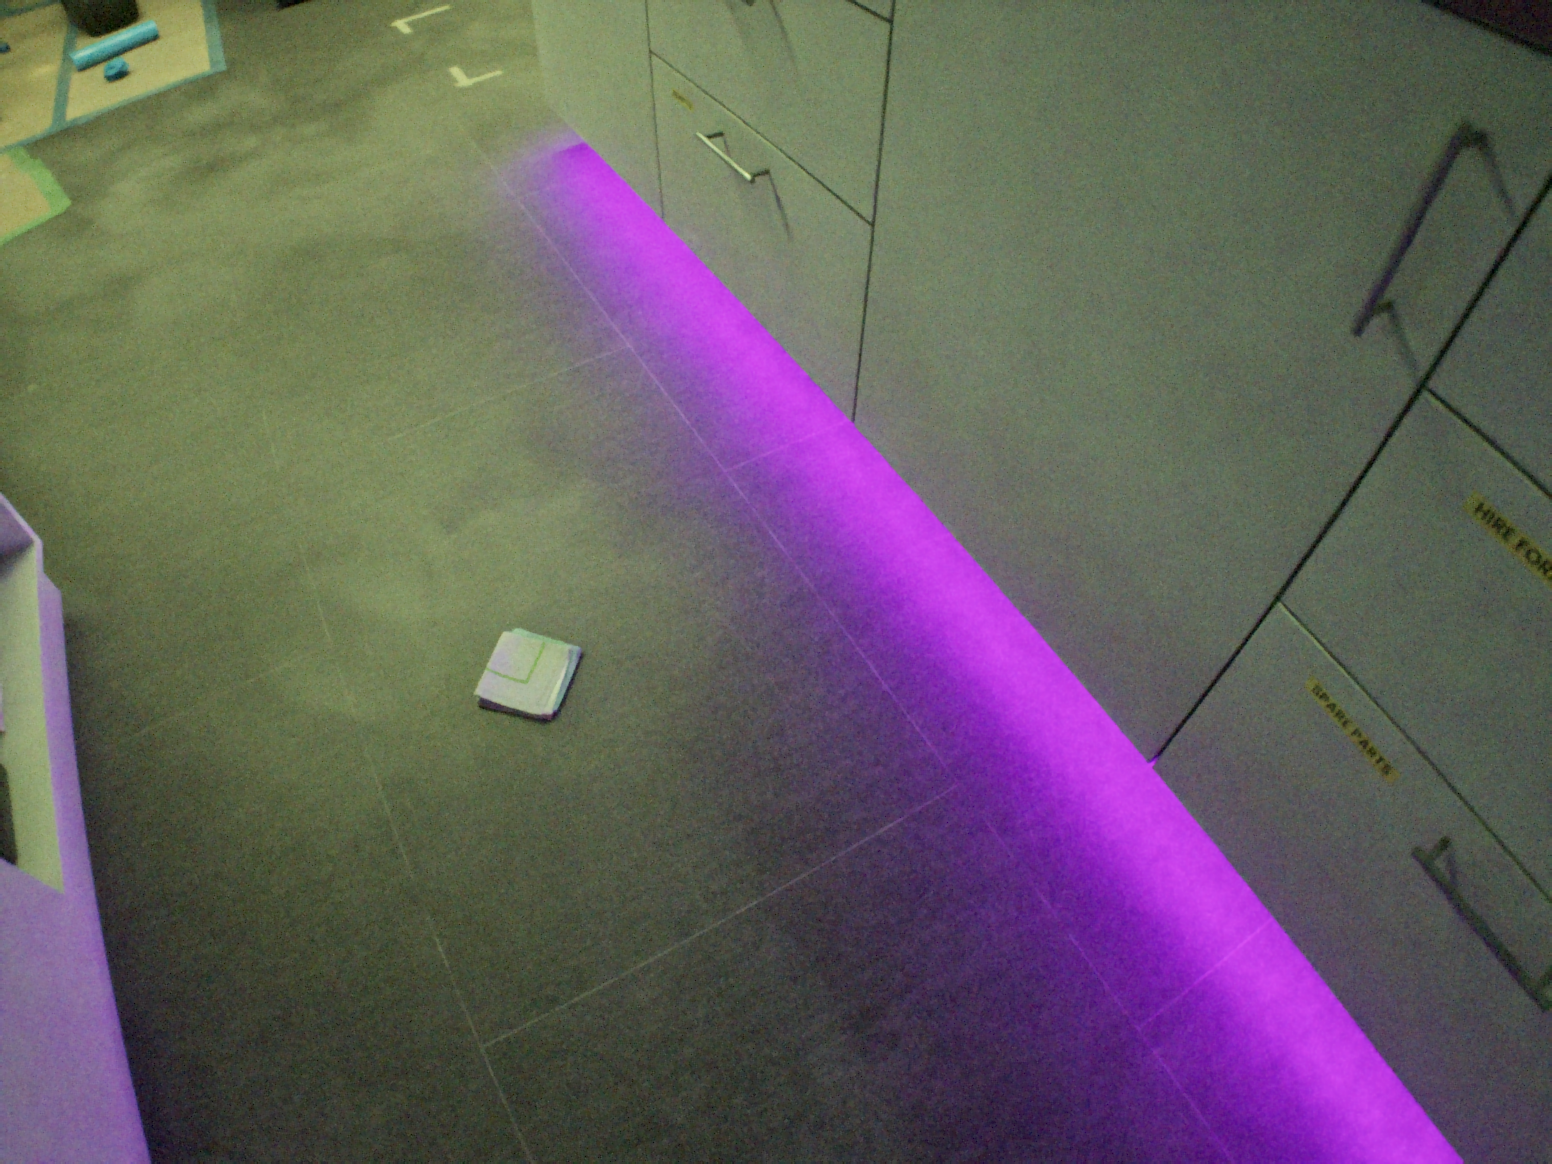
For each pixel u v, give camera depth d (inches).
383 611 47.85
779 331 53.01
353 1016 35.71
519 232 68.67
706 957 37.51
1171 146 24.11
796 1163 32.68
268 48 96.16
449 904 38.72
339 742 43.29
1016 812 41.16
